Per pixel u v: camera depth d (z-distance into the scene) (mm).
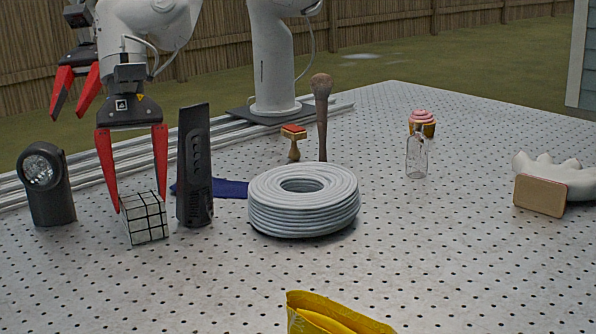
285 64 1256
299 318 409
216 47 6428
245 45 6693
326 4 7378
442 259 716
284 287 671
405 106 1424
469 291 644
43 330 596
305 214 761
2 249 776
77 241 796
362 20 7860
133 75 740
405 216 837
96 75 939
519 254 716
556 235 758
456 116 1327
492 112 1353
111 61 795
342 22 7610
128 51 801
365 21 7906
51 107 903
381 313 614
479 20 9966
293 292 428
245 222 839
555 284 645
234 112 1326
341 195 786
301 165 896
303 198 776
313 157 1092
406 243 760
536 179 817
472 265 698
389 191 926
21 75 5000
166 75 6095
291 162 1071
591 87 4017
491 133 1197
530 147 1105
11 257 754
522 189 838
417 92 1562
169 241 790
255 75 1282
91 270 719
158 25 809
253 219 808
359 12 7832
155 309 634
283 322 606
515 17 10847
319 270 704
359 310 621
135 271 715
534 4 11276
